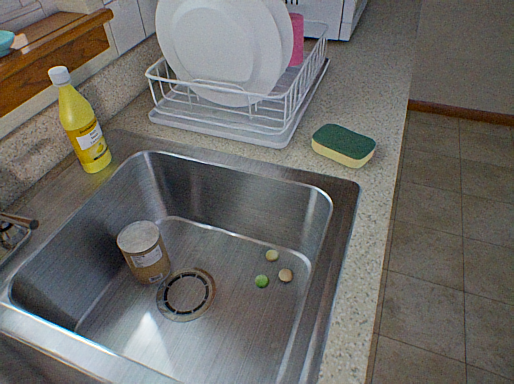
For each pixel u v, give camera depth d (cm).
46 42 59.6
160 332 63.0
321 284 47.5
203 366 58.6
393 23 112.9
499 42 196.5
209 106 76.6
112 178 65.7
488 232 165.0
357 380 39.2
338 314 44.7
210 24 61.1
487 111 223.0
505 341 129.6
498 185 186.5
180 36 65.2
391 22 113.5
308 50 101.0
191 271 71.5
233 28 60.0
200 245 76.2
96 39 71.2
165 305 66.7
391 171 63.2
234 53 63.6
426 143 214.2
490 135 217.3
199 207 77.0
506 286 145.0
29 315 46.1
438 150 209.1
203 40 64.0
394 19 115.3
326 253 51.0
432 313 138.4
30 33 62.9
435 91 227.4
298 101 75.2
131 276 71.5
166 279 70.4
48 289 56.9
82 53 68.8
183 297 67.6
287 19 64.2
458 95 223.6
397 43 101.8
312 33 103.3
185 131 75.0
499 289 144.2
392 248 161.0
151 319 64.8
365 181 61.7
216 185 70.3
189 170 70.5
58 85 54.8
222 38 62.3
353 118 75.7
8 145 58.2
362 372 39.7
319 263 49.8
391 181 61.4
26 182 63.1
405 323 136.1
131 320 64.9
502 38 194.9
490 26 193.2
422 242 162.7
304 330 43.2
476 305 139.8
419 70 222.5
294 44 84.8
